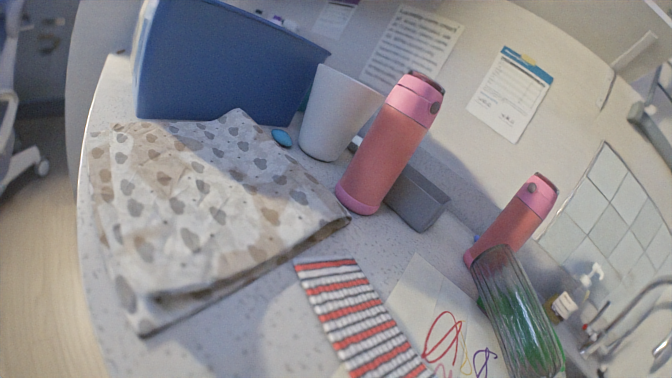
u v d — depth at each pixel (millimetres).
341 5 626
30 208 463
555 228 391
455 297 254
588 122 312
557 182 385
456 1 434
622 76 213
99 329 64
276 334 129
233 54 272
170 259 117
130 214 122
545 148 393
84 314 456
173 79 232
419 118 244
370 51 607
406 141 258
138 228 119
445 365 158
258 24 261
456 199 525
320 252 215
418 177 441
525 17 343
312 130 367
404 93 240
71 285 482
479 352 185
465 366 163
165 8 158
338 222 268
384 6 551
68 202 697
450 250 363
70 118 432
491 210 478
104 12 323
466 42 453
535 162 413
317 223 213
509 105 426
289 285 167
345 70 664
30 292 284
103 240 99
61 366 234
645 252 216
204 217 168
